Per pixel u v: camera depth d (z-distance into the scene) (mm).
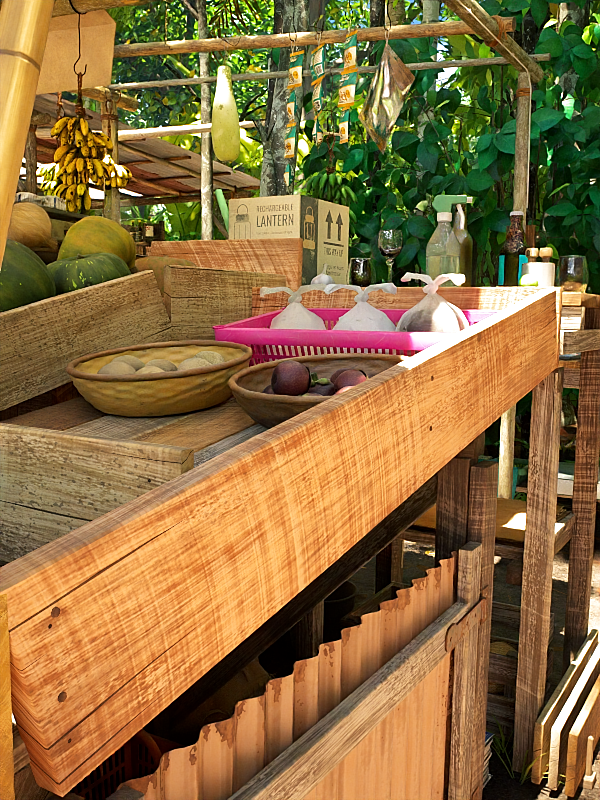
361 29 2875
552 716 1627
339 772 912
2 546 736
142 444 640
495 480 1238
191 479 593
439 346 1018
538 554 1588
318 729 809
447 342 1040
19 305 1348
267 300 1843
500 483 3151
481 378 1135
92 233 1744
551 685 2045
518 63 2870
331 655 857
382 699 919
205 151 5381
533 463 1577
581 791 1585
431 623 1096
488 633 1269
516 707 1640
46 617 470
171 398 1215
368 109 2233
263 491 664
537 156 4046
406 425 914
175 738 1734
